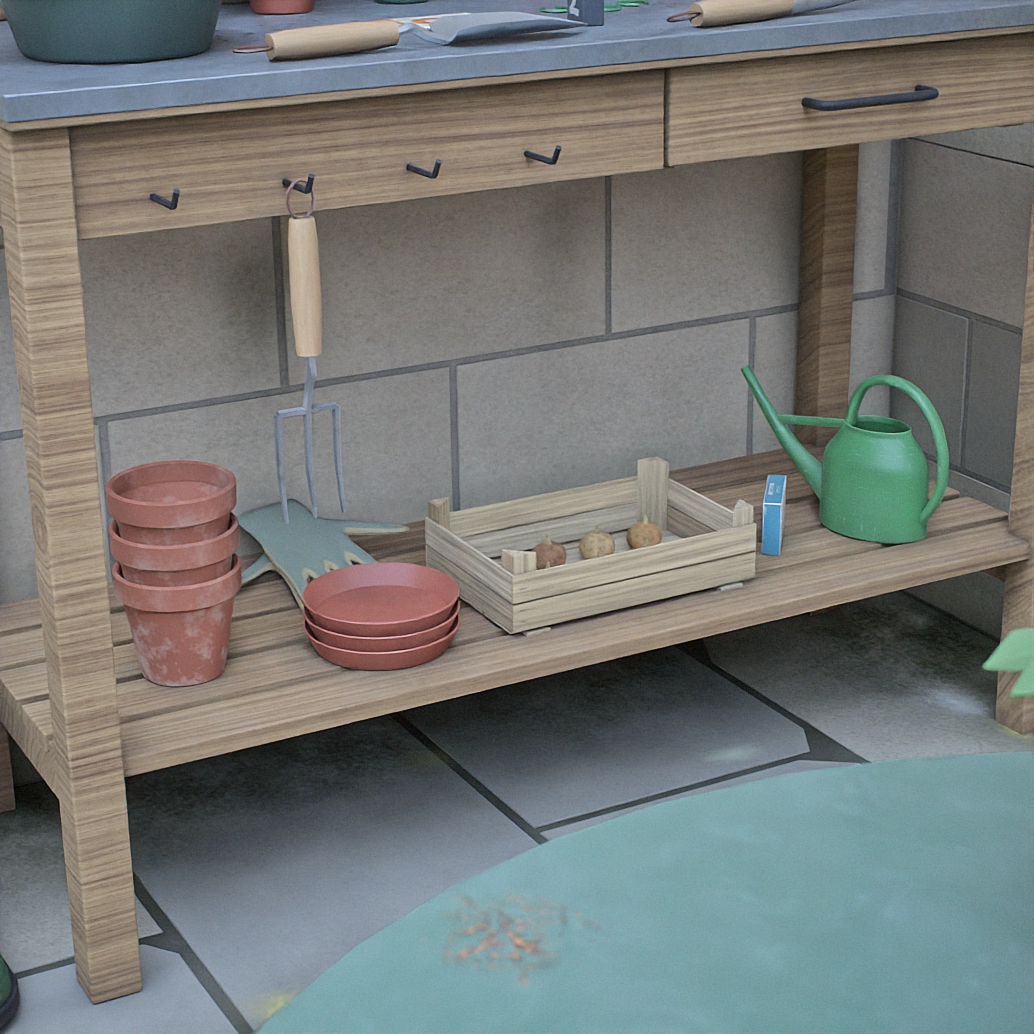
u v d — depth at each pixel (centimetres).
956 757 85.8
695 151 203.2
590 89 196.2
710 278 265.9
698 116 202.2
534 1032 68.0
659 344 265.1
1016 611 246.0
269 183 183.6
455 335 250.6
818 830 80.3
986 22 212.2
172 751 195.7
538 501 238.1
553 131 195.6
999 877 76.8
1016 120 221.4
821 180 264.2
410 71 183.4
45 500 181.3
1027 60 219.7
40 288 175.5
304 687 207.6
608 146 199.0
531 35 196.3
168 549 200.4
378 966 71.8
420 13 213.1
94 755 190.8
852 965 71.5
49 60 183.3
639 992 70.1
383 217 241.4
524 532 238.5
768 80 204.9
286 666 212.4
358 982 70.9
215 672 209.2
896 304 281.2
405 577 222.2
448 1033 68.1
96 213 176.9
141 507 199.2
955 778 84.1
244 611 226.0
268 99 178.1
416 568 221.9
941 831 80.1
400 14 212.6
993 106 219.3
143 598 202.8
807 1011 68.9
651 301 262.6
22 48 185.4
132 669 212.1
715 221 263.7
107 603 187.0
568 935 73.5
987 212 262.1
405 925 74.3
